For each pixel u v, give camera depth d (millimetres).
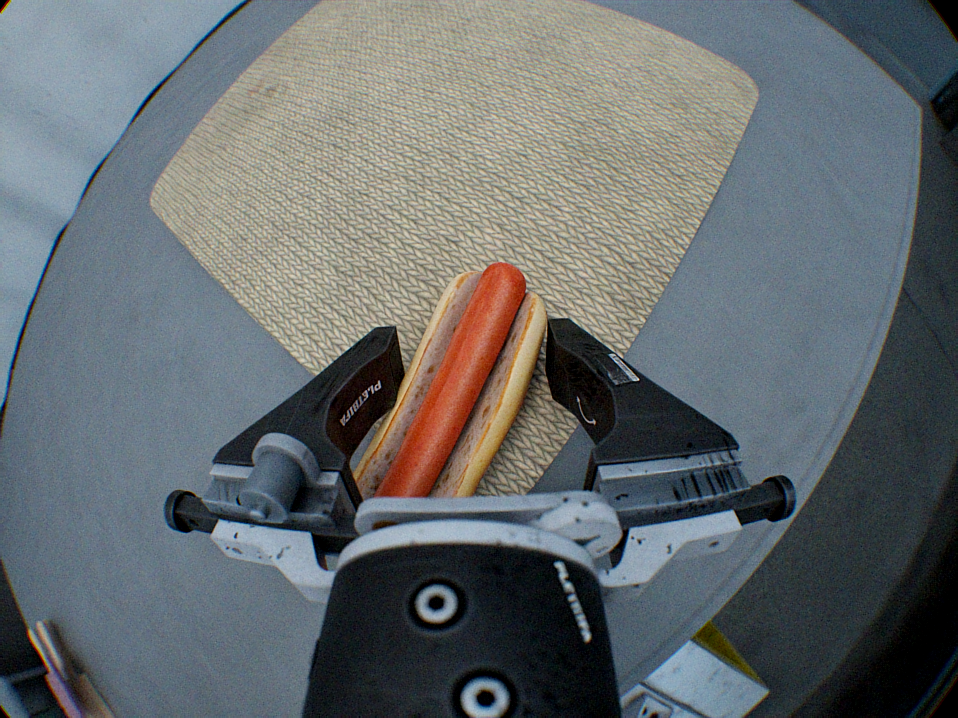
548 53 196
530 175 184
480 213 186
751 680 295
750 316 157
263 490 70
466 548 53
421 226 191
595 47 191
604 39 191
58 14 119
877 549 601
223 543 77
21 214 240
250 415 198
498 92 197
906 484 605
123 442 221
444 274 184
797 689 573
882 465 644
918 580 512
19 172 202
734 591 138
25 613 268
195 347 215
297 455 80
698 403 157
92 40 187
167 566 198
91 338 250
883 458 646
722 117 169
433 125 200
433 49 213
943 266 632
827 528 666
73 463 238
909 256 684
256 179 222
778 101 166
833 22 818
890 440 647
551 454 163
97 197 294
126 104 291
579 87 188
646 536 74
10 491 289
